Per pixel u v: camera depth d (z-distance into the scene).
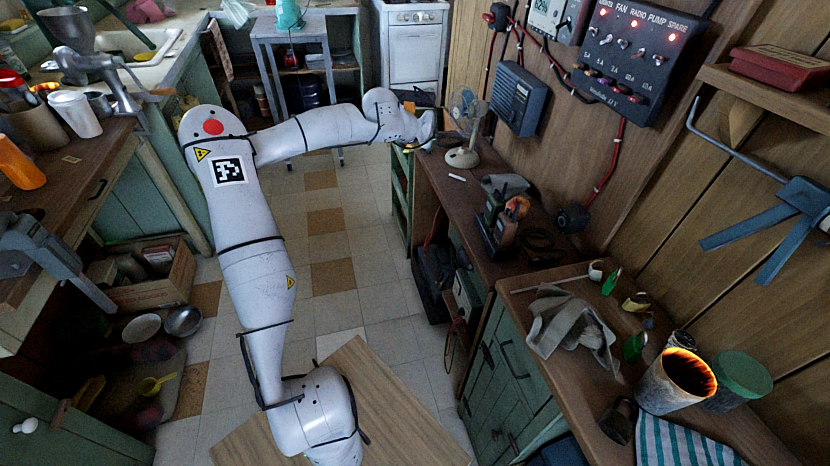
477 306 1.164
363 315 1.667
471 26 1.347
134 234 1.752
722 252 0.589
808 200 0.436
